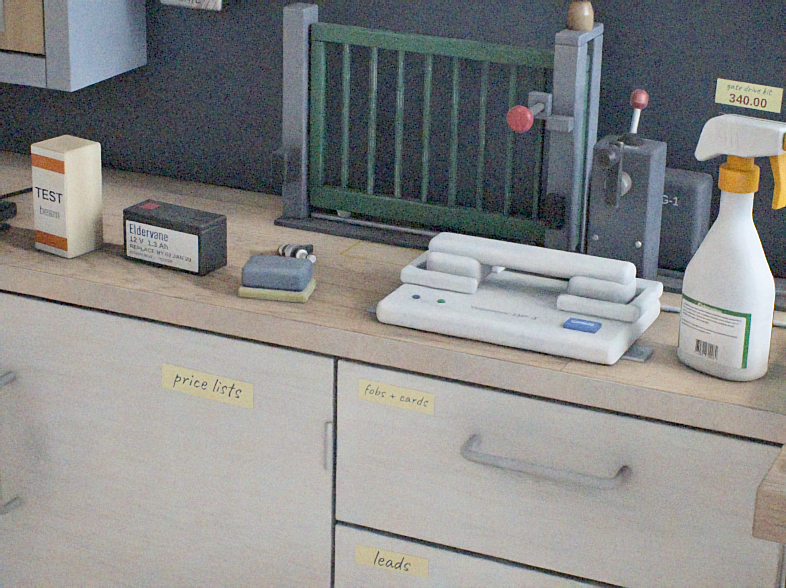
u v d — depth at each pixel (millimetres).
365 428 1681
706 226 1806
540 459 1614
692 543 1576
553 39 1837
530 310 1650
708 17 1763
